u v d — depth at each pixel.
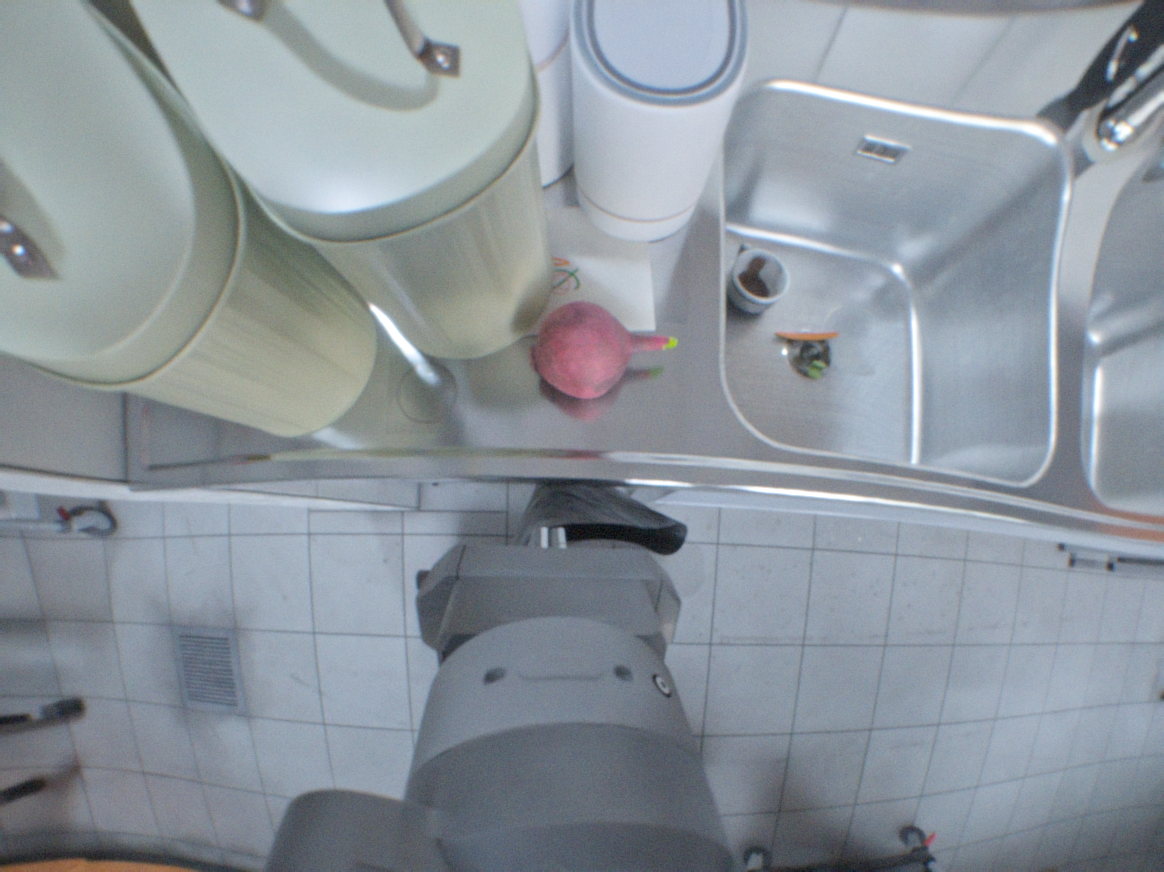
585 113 0.211
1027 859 1.623
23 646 1.141
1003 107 0.330
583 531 0.502
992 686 1.432
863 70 0.316
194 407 0.224
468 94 0.140
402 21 0.126
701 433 0.368
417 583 0.196
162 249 0.141
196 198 0.141
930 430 0.600
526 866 0.075
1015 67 0.326
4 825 1.240
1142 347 0.565
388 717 1.283
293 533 1.176
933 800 1.490
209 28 0.132
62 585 1.119
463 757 0.093
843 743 1.410
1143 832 1.686
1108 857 1.692
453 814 0.082
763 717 1.370
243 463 0.334
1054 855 1.643
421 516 1.198
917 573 1.334
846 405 0.616
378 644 1.245
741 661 1.334
